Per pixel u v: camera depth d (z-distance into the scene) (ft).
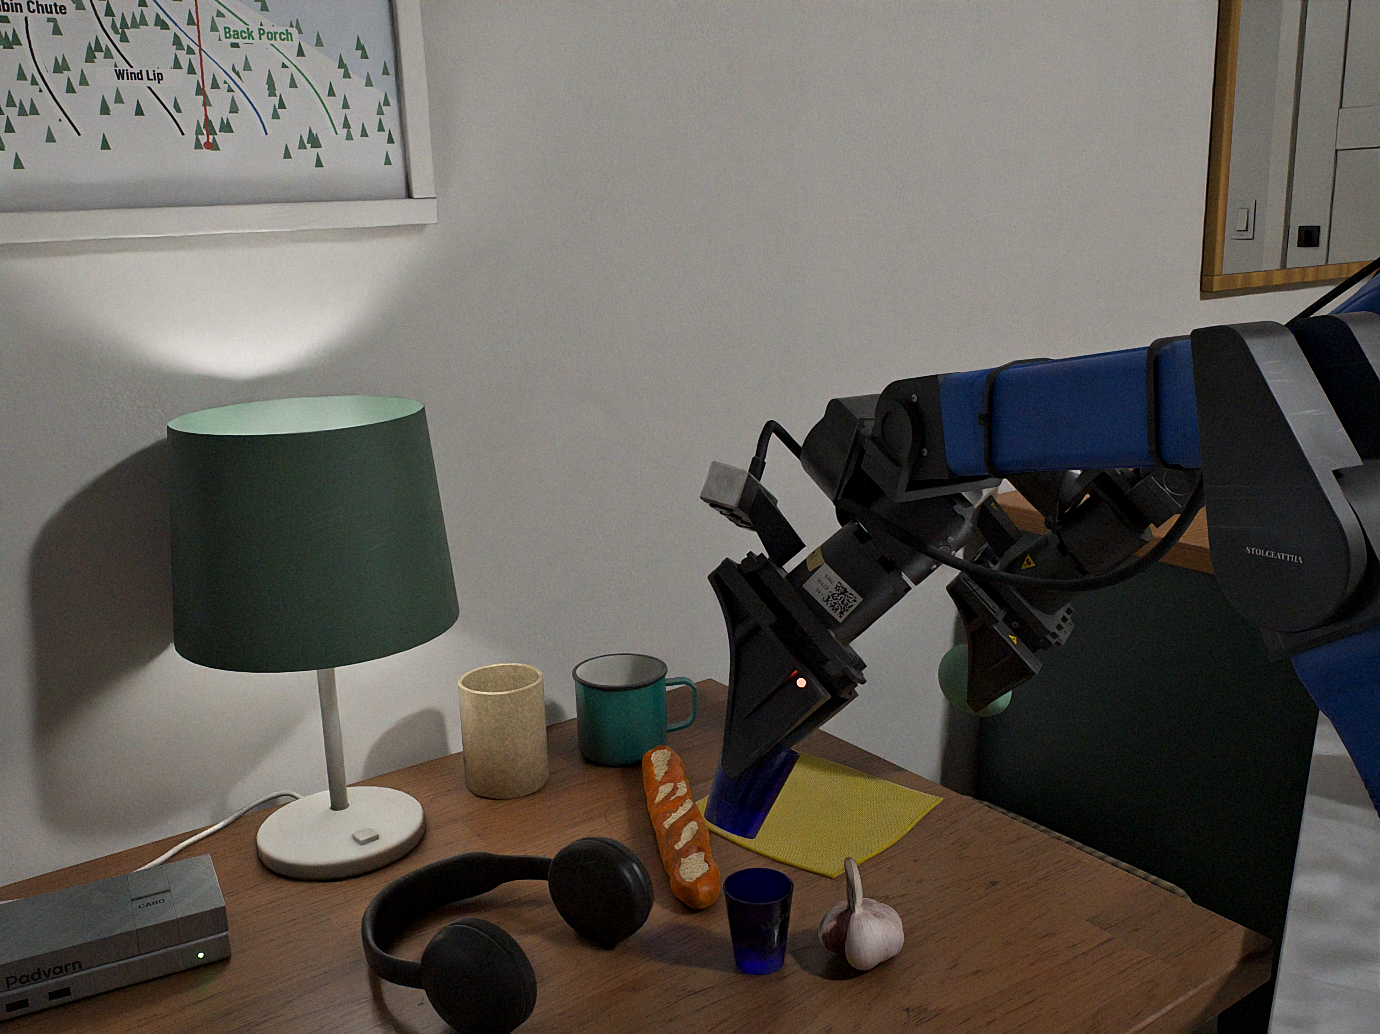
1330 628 1.578
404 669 3.862
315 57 3.347
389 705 3.854
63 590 3.251
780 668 2.422
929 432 2.251
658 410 4.250
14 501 3.148
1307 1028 2.370
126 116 3.106
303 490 2.875
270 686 3.622
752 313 4.412
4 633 3.188
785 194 4.406
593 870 2.831
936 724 5.384
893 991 2.681
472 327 3.796
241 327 3.398
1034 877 3.114
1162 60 5.495
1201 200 5.840
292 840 3.295
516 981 2.479
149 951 2.775
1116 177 5.450
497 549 3.980
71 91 3.027
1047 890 3.054
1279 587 1.591
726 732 2.437
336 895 3.136
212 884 2.926
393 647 3.020
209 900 2.857
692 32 4.068
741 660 2.450
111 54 3.063
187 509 2.944
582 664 3.932
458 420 3.822
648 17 3.964
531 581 4.074
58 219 3.032
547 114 3.818
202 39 3.177
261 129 3.298
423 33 3.550
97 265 3.165
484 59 3.670
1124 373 1.863
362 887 3.170
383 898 2.909
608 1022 2.609
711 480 2.490
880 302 4.762
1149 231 5.652
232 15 3.208
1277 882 4.411
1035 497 3.296
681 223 4.172
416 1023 2.626
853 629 2.464
